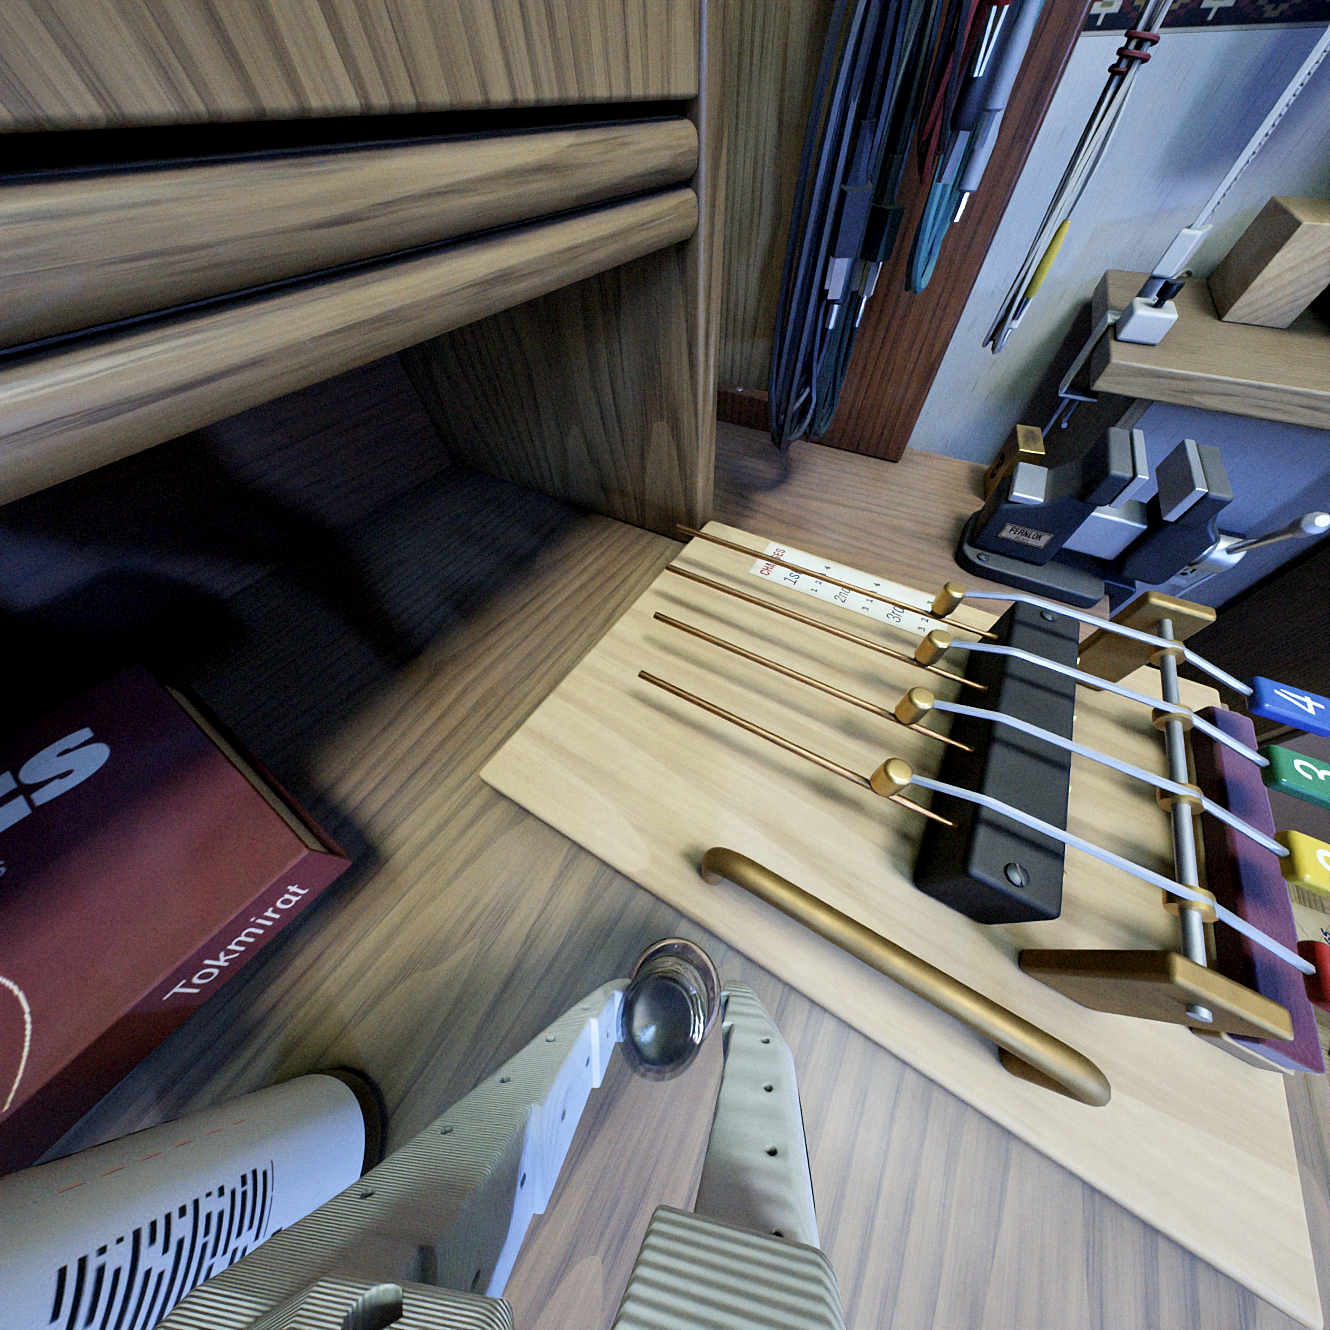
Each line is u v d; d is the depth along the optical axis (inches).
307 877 4.88
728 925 5.79
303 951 6.33
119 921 4.34
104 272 2.34
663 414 9.17
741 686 8.09
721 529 10.95
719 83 5.60
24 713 8.73
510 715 8.67
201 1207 3.29
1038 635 6.87
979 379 31.13
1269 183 20.58
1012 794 5.34
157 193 2.41
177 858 4.69
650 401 9.09
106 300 2.39
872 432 15.33
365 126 4.49
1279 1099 4.76
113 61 2.14
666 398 8.85
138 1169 3.18
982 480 15.03
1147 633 6.76
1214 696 7.86
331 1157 4.37
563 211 4.83
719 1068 5.53
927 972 4.18
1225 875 5.55
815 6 10.50
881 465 15.68
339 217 3.04
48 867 4.65
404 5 2.92
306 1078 4.97
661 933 6.42
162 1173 3.24
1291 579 29.21
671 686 6.78
